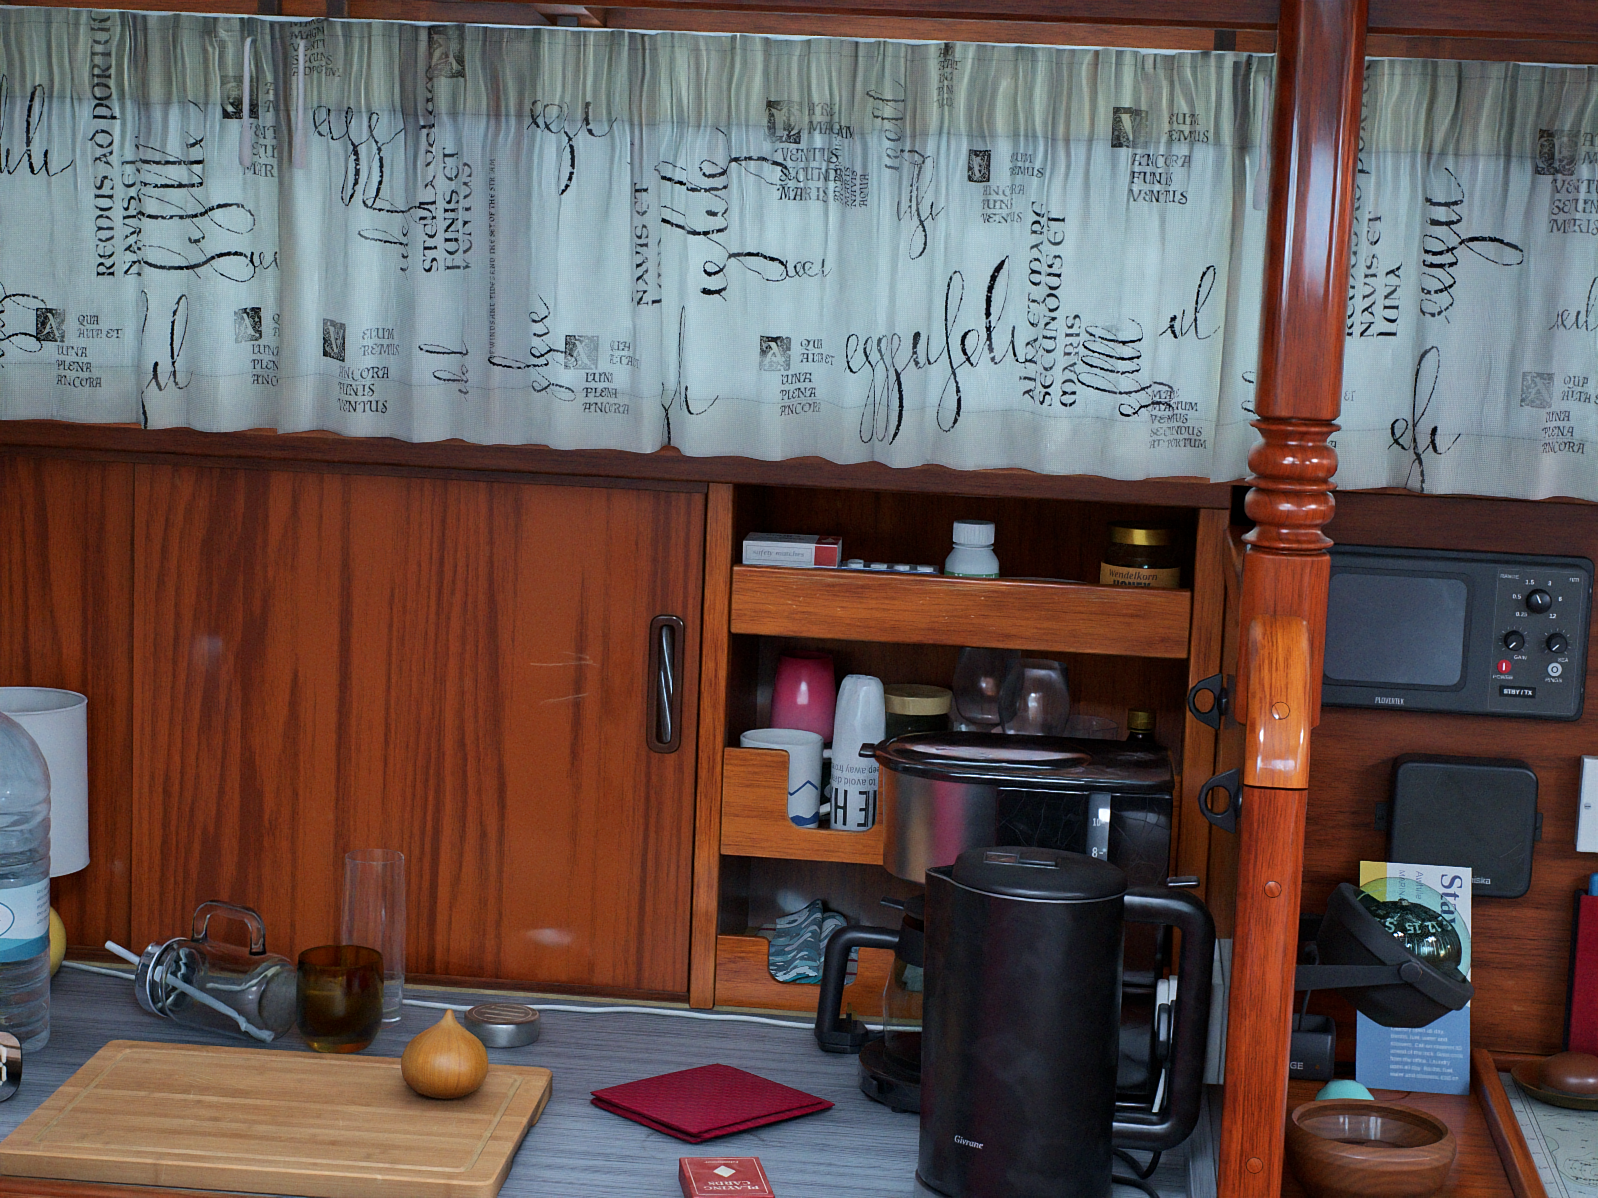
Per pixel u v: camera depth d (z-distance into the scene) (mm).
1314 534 2255
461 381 2598
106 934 2980
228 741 2921
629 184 2539
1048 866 2333
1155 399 2522
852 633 2830
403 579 2878
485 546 2864
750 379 2561
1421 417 2492
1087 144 2478
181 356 2615
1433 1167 2340
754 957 2887
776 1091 2620
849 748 2869
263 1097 2521
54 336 2621
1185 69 2466
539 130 2548
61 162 2591
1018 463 2558
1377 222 2470
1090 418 2534
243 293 2598
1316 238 2208
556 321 2559
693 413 2556
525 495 2852
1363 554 2721
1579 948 2750
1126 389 2506
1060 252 2493
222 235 2569
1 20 2556
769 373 2544
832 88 2504
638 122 2499
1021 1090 2299
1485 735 2762
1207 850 2823
